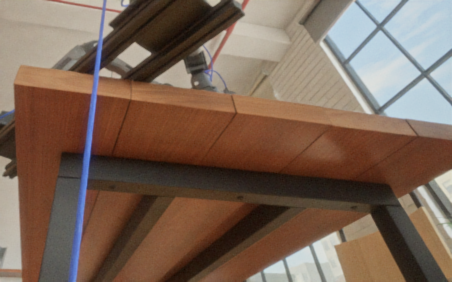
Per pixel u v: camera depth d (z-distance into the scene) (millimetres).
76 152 626
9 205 5152
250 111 550
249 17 3663
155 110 535
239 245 866
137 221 773
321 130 580
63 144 605
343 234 1234
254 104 565
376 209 703
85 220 870
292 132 584
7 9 3240
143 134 584
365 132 586
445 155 646
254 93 4175
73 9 3246
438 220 1942
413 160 659
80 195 231
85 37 3850
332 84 2936
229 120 557
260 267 1212
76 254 203
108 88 520
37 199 774
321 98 3051
